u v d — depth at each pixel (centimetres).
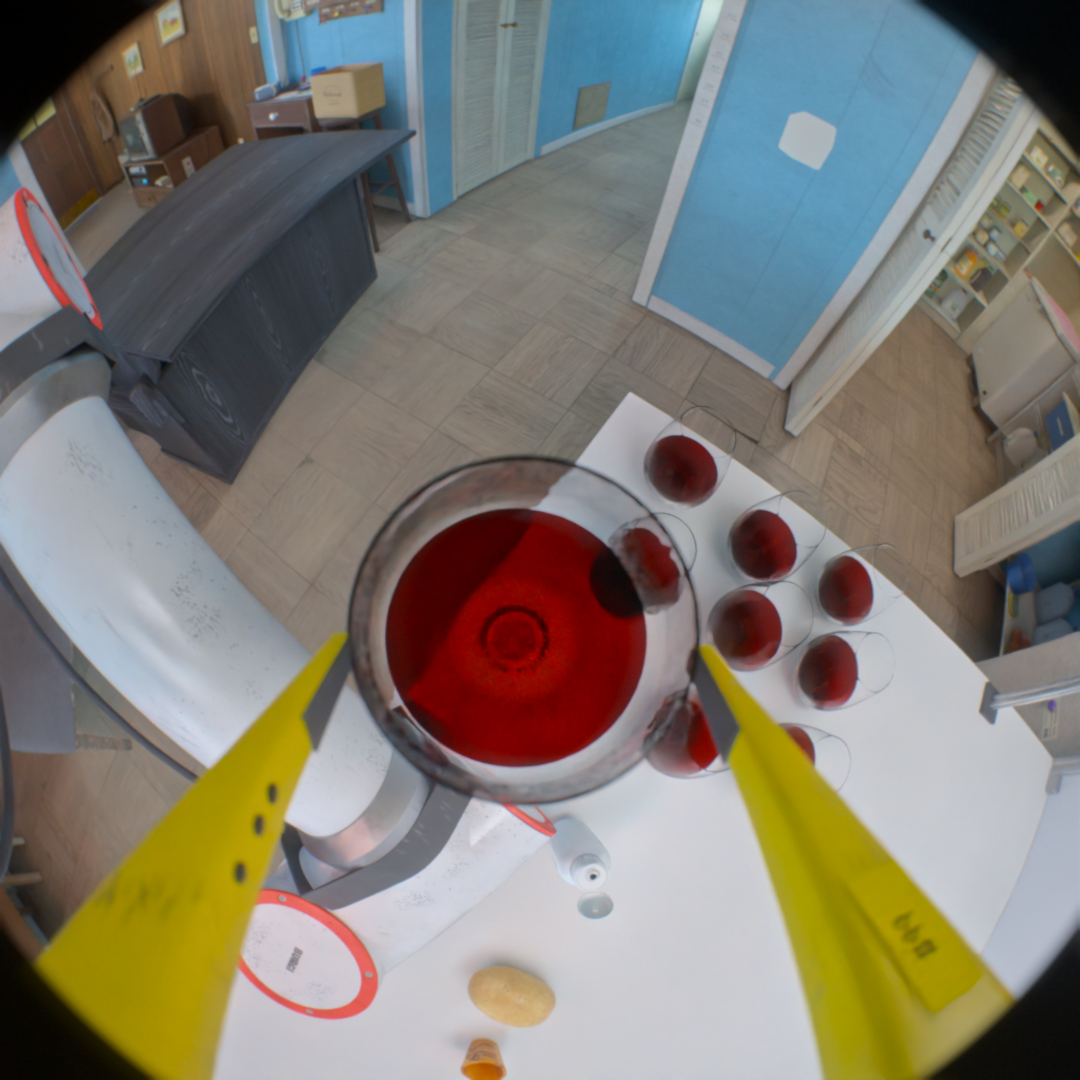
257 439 136.8
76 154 153.4
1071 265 100.2
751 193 107.9
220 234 77.4
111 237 194.1
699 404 159.2
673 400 158.8
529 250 182.2
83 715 100.3
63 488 11.5
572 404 154.1
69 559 11.8
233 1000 28.6
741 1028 32.9
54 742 64.3
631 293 177.0
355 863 20.0
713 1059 30.6
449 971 36.1
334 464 140.0
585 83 191.5
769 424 160.2
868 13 28.9
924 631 54.5
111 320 67.3
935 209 67.8
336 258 134.0
